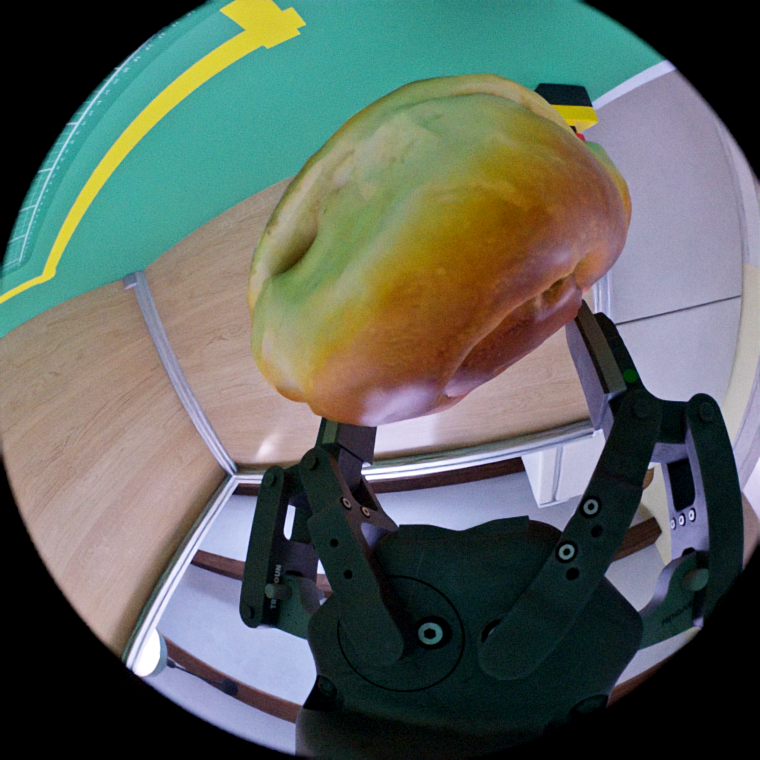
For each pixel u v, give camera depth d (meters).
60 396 0.267
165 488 0.480
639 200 0.377
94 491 0.295
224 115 0.157
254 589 0.064
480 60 0.158
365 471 0.605
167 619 0.992
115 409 0.402
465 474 1.852
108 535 0.285
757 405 0.343
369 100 0.222
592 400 0.072
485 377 0.051
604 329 0.073
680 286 0.428
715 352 0.466
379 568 0.056
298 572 0.078
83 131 0.052
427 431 0.578
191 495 0.548
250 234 0.447
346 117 0.252
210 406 0.626
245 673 0.749
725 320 0.423
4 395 0.120
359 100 0.218
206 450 0.644
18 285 0.106
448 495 1.833
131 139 0.107
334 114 0.236
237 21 0.055
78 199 0.115
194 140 0.170
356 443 0.098
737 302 0.391
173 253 0.471
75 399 0.304
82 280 0.282
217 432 0.662
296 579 0.070
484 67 0.172
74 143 0.054
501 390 0.522
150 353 0.524
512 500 1.624
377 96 0.217
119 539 0.307
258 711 0.505
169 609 1.084
